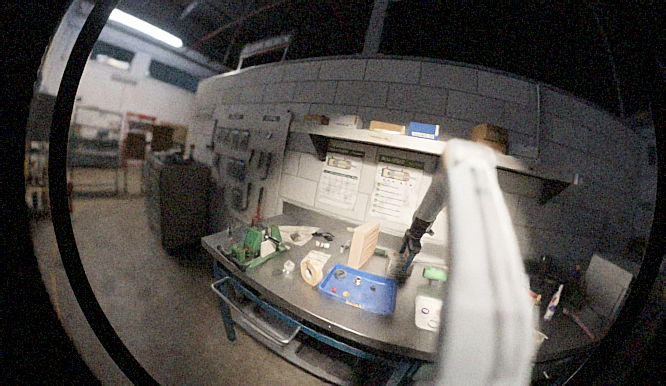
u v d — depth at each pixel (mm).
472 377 71
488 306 108
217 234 697
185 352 434
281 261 669
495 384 55
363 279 668
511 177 852
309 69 1254
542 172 585
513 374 56
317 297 515
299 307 449
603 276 328
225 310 663
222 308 658
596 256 427
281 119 1259
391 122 1067
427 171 1001
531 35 1861
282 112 1259
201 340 578
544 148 782
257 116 1342
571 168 711
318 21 3033
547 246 749
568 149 720
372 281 662
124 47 1656
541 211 779
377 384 534
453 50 3131
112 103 1873
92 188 1021
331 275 649
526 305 96
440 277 666
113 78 1677
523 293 107
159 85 3176
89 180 1082
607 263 334
